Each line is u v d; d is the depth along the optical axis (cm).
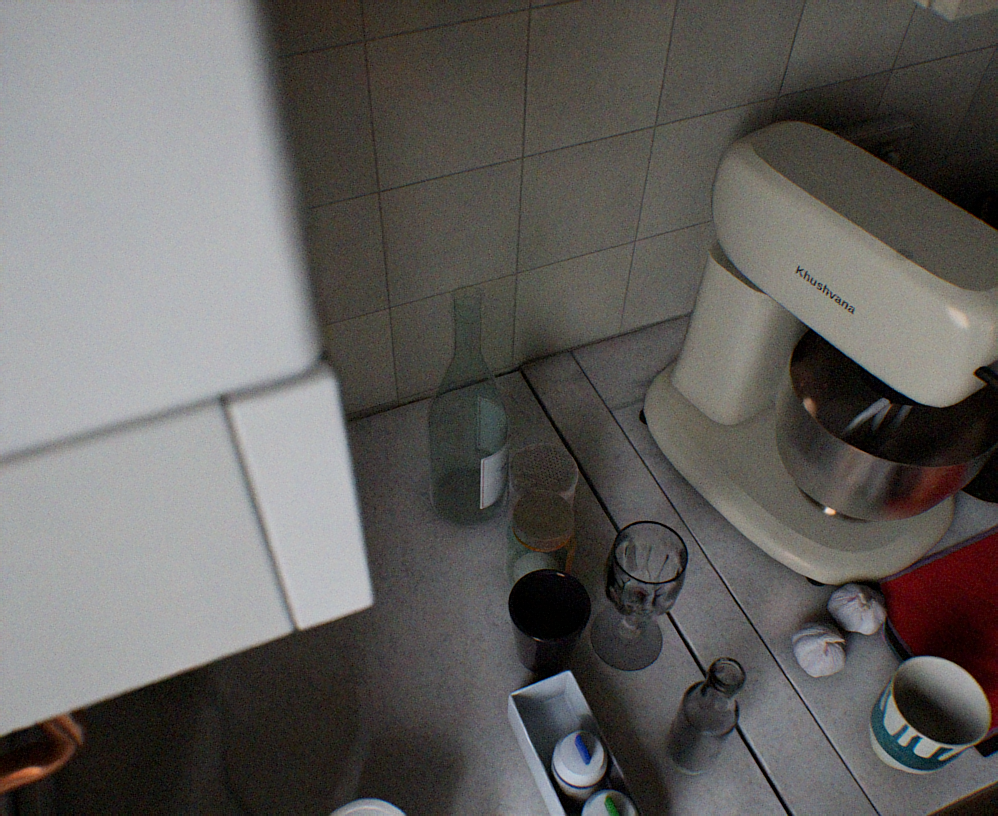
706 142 99.0
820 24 93.2
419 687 86.6
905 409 93.1
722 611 91.9
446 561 95.5
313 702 85.6
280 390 29.8
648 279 111.9
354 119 80.5
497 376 114.2
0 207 21.6
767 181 81.5
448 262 97.1
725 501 97.1
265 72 21.9
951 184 121.8
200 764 81.9
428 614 91.6
